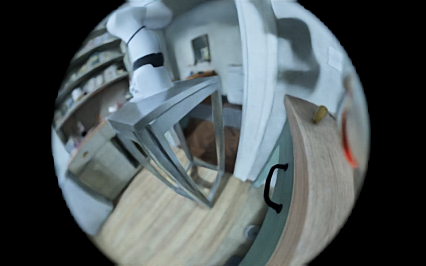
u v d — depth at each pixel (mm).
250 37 199
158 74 229
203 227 568
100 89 512
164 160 167
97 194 414
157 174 548
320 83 153
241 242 353
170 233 506
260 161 609
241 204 696
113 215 480
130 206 655
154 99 182
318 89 173
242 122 481
